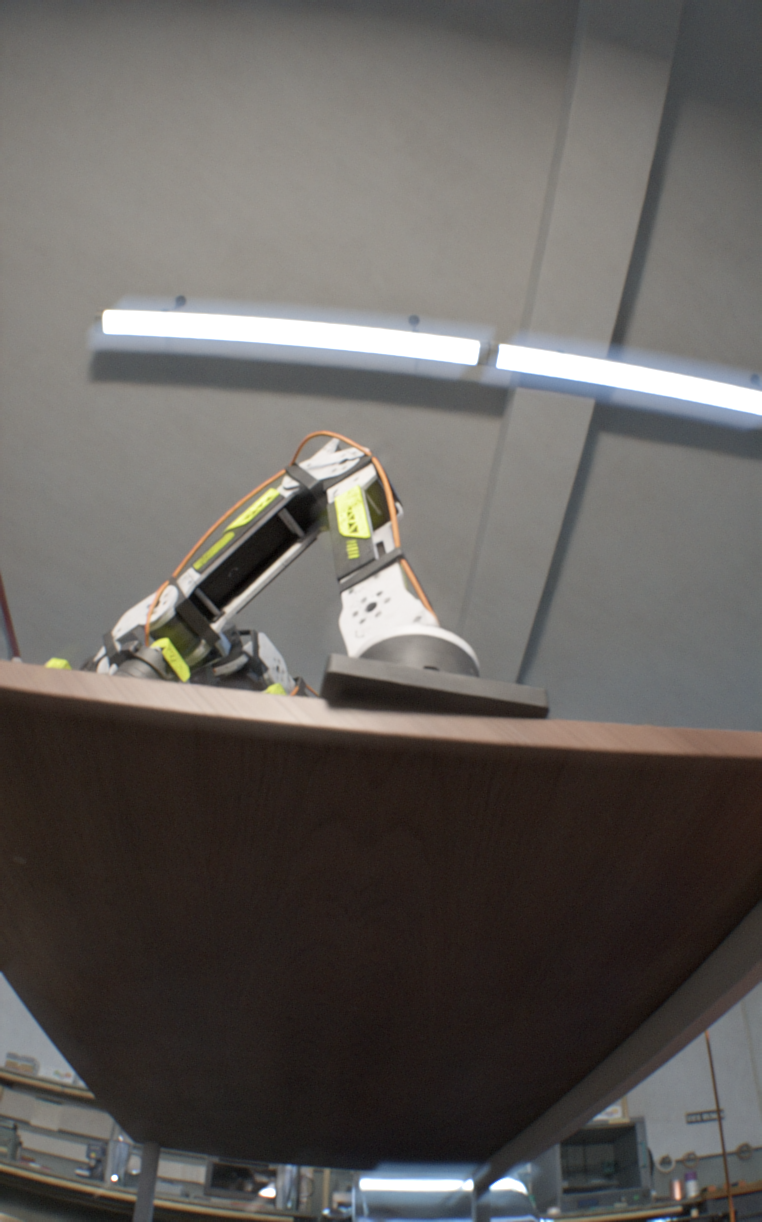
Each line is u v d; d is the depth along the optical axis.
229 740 0.489
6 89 1.969
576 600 3.243
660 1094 3.614
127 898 0.630
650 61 1.804
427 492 2.938
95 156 2.144
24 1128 3.083
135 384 2.668
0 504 2.988
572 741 0.492
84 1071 1.026
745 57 1.878
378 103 2.063
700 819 0.539
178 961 0.708
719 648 3.400
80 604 3.315
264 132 2.121
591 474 2.868
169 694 0.483
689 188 2.179
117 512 3.012
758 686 3.552
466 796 0.519
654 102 1.882
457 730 0.489
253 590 0.877
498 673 3.288
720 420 2.700
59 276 2.401
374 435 2.793
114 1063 0.974
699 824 0.543
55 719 0.484
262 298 2.474
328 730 0.481
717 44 1.864
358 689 0.495
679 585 3.182
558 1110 1.014
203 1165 3.131
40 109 2.026
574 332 2.362
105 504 2.989
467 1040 0.829
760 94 1.949
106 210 2.263
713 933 0.660
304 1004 0.763
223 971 0.716
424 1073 0.917
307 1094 1.005
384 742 0.486
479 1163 1.371
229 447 2.830
